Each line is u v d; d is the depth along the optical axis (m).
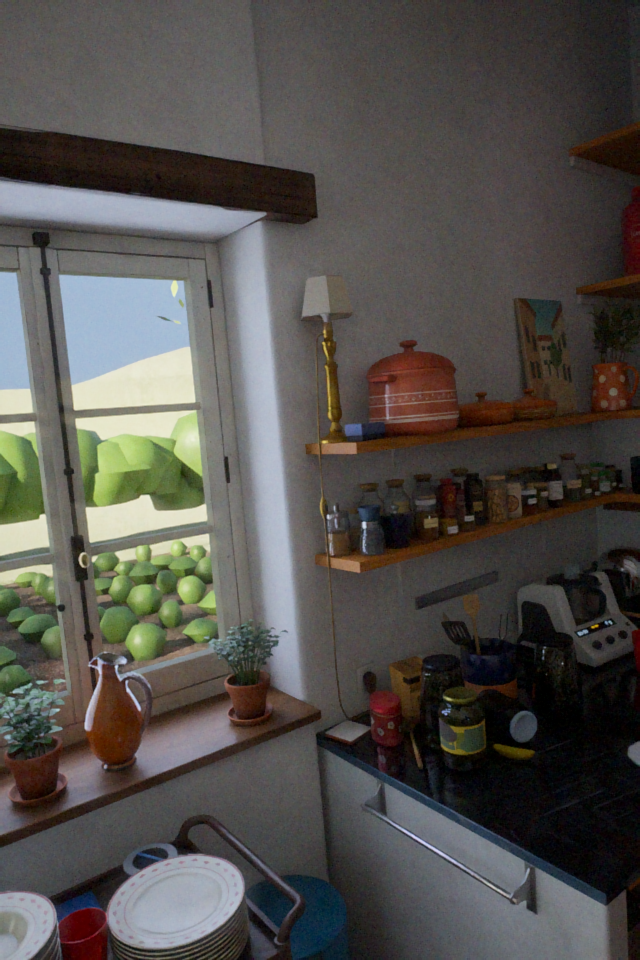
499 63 2.491
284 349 1.917
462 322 2.391
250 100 1.762
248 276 1.946
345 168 2.041
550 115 2.699
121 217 1.729
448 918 1.644
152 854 1.542
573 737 1.862
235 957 1.264
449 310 2.347
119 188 1.564
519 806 1.567
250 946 1.319
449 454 2.363
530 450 2.660
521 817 1.525
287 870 1.898
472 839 1.545
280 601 2.026
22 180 1.439
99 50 1.530
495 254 2.498
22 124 1.440
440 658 1.892
